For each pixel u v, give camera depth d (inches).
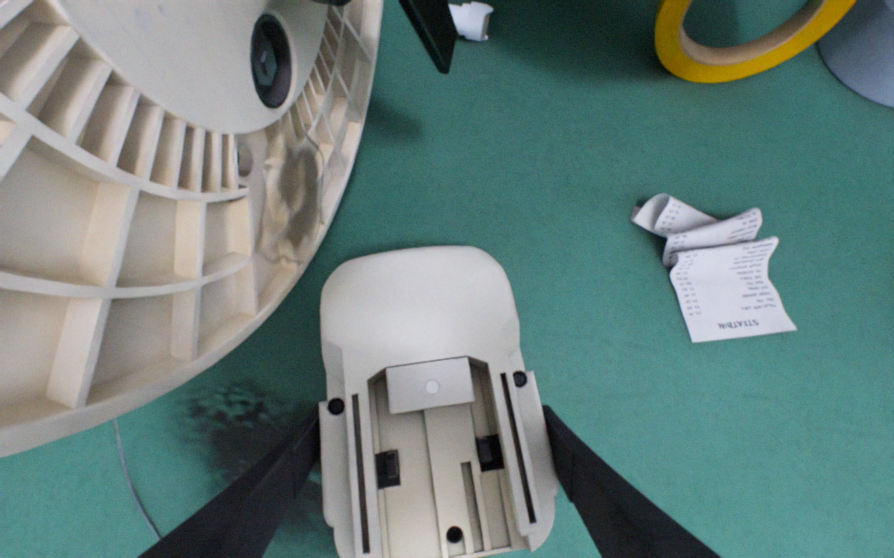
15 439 2.35
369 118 10.65
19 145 2.05
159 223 3.39
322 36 5.17
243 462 7.52
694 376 8.46
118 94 2.62
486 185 10.02
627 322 8.84
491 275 5.78
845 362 8.71
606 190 10.11
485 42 11.87
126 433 7.62
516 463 4.83
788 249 9.69
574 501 4.73
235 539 3.41
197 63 3.10
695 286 9.13
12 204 2.26
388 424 5.70
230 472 7.43
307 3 4.56
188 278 3.69
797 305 9.16
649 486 7.65
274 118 4.42
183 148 3.38
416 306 5.50
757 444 8.01
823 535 7.46
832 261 9.62
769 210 10.08
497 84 11.28
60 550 6.91
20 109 2.02
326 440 5.33
